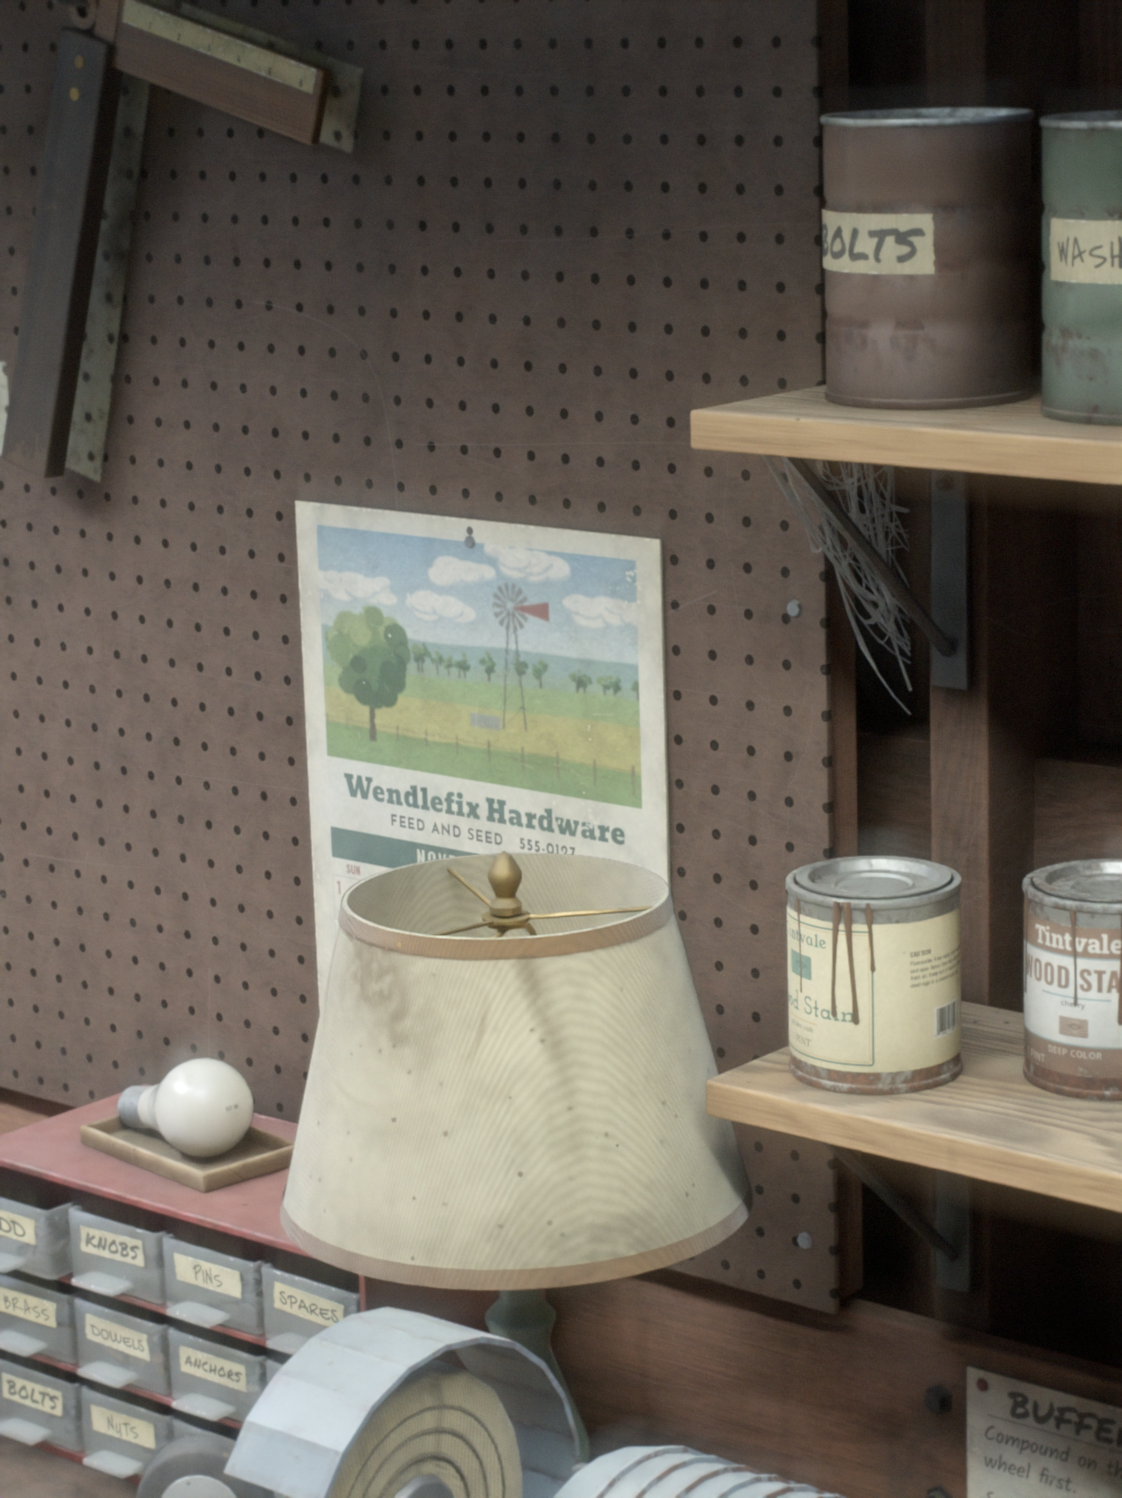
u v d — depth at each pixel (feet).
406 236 6.681
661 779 6.516
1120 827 6.215
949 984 5.797
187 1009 7.508
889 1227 6.923
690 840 6.512
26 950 7.819
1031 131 6.054
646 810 6.554
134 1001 7.615
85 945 7.685
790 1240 6.540
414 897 6.317
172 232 7.087
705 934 6.532
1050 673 6.314
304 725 7.112
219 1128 6.967
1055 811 6.297
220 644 7.226
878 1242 6.948
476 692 6.776
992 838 6.234
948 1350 6.412
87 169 7.031
